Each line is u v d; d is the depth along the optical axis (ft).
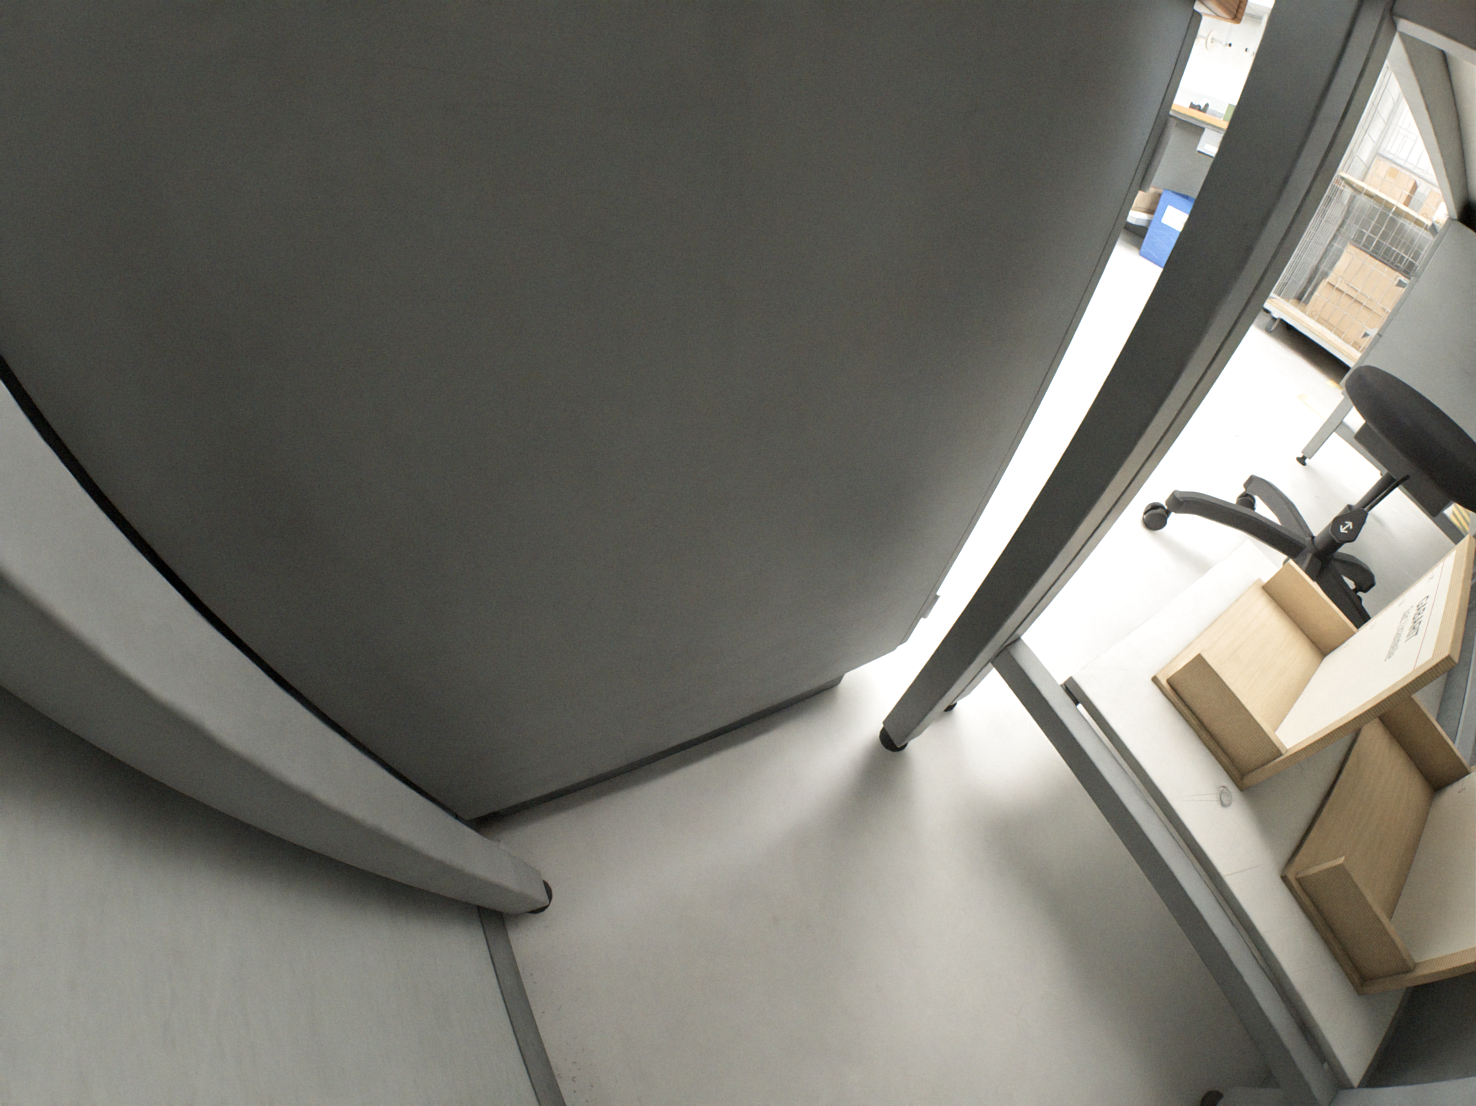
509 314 0.607
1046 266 0.938
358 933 0.804
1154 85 0.690
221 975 0.441
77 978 0.250
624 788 2.062
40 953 0.225
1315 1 0.358
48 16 0.167
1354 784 1.386
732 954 1.677
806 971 1.647
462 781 1.423
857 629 1.841
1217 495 3.658
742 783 2.111
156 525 0.540
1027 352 1.118
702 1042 1.471
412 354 0.583
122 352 0.397
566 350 0.677
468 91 0.415
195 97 0.295
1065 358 4.897
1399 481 1.819
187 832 0.503
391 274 0.508
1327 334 6.078
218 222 0.379
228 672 0.477
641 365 0.745
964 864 1.912
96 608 0.303
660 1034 1.480
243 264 0.419
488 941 1.434
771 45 0.491
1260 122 0.519
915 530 1.493
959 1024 1.512
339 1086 0.522
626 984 1.583
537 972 1.576
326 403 0.569
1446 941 0.727
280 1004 0.514
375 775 0.777
